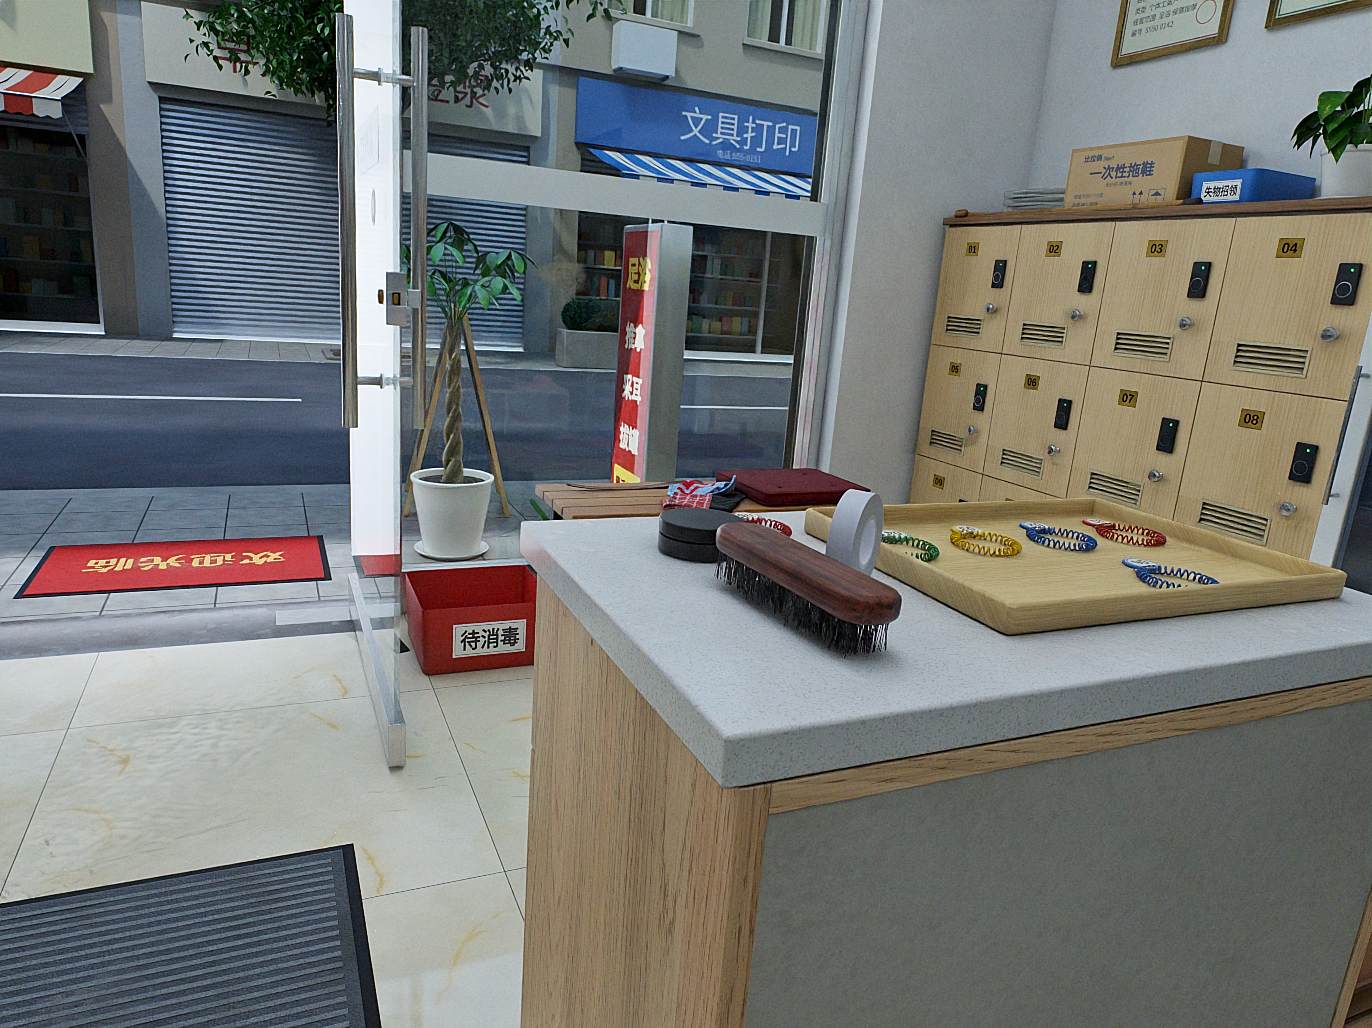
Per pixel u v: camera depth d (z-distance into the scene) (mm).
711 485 2893
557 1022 768
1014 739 522
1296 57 2459
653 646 538
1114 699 548
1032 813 547
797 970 499
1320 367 2067
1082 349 2667
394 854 1702
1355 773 690
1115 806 578
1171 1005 666
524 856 1726
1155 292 2443
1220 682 587
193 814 1775
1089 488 2667
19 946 1404
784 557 588
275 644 2576
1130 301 2514
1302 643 630
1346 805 696
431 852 1716
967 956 556
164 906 1512
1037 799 545
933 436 3284
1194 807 614
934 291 3281
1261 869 669
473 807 1870
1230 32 2623
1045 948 586
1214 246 2287
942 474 3241
